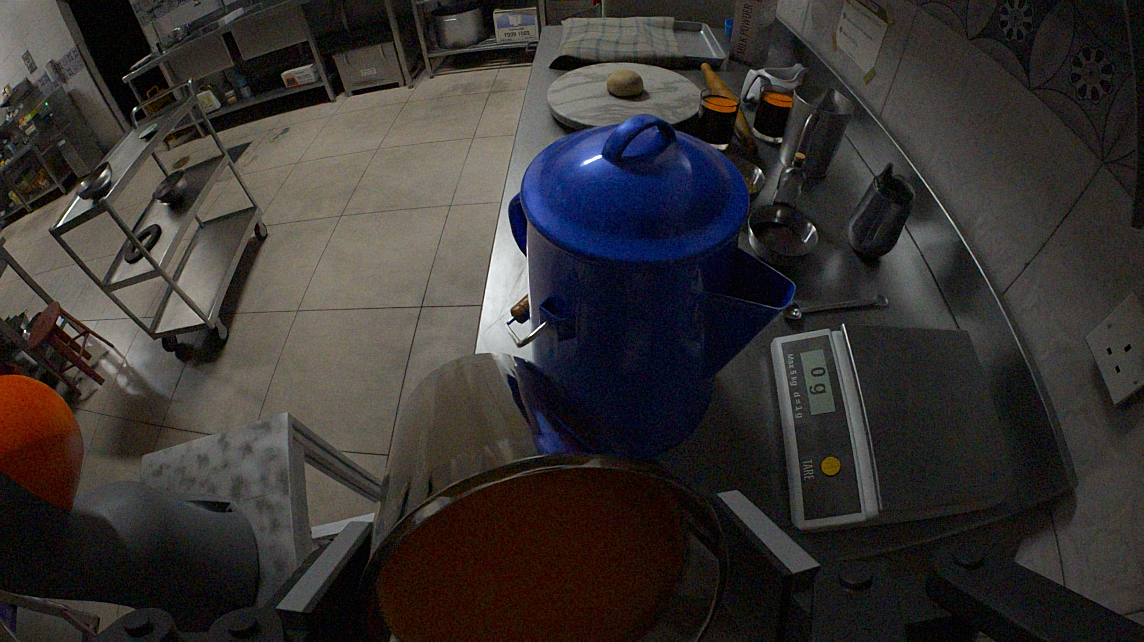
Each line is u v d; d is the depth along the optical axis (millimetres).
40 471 192
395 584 72
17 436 171
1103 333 265
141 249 1105
